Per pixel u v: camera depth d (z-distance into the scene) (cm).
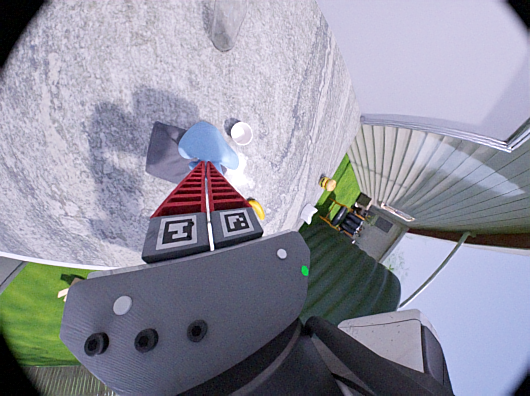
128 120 16.0
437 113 27.2
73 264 15.2
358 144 164.2
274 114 34.7
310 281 189.4
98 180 16.2
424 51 14.7
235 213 6.9
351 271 179.0
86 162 13.2
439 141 64.6
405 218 331.3
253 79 26.1
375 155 160.7
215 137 19.2
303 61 29.0
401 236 399.2
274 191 52.1
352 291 152.2
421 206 184.0
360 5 13.8
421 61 17.7
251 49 21.3
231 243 5.8
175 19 10.3
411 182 149.5
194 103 22.4
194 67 18.1
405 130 85.3
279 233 7.8
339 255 213.4
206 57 18.1
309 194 69.3
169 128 21.0
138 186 23.1
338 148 63.4
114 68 9.6
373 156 166.8
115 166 17.9
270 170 45.3
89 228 17.3
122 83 11.9
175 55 14.8
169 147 22.7
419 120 36.3
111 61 8.5
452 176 77.2
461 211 97.4
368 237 525.2
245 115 30.4
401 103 36.4
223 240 5.2
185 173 27.8
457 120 22.3
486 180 44.0
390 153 131.9
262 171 43.5
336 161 68.8
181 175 27.3
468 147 44.9
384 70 29.1
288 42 23.7
